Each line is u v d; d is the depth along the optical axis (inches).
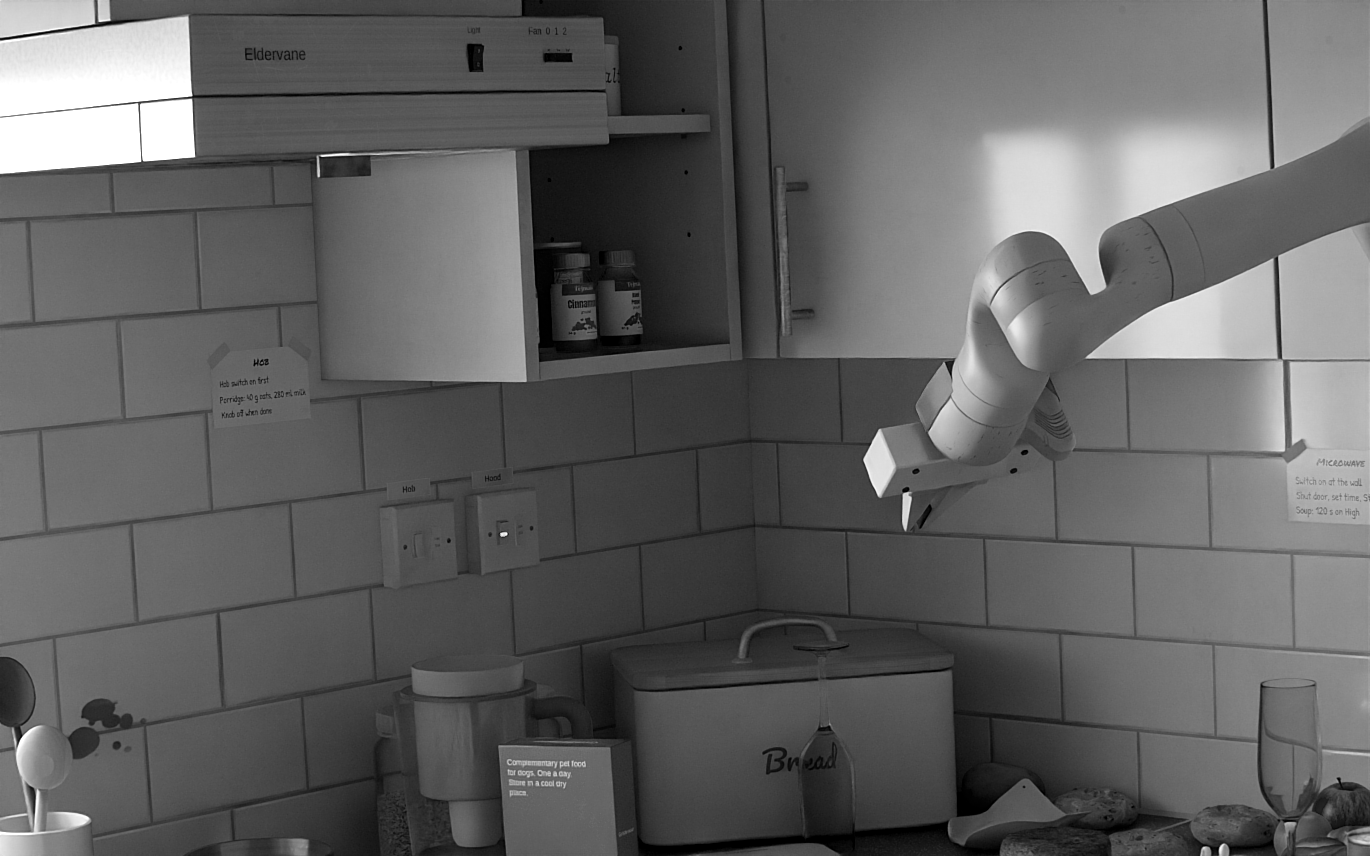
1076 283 88.00
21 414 112.28
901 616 135.87
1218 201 89.02
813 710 125.27
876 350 118.90
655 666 126.77
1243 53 106.11
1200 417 123.97
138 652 116.31
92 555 114.70
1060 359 87.75
